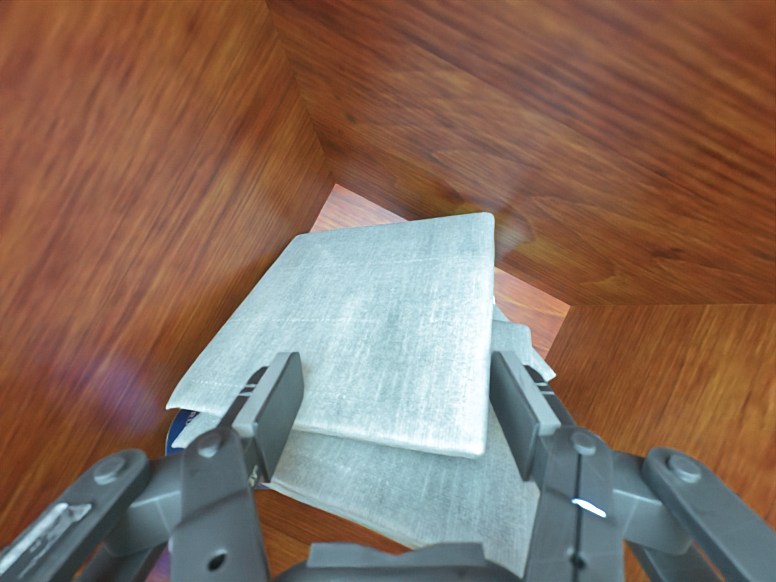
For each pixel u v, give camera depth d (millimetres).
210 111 119
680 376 162
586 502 61
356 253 190
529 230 182
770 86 73
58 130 81
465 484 108
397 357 124
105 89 86
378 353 128
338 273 178
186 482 65
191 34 100
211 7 102
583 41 82
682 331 172
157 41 92
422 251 172
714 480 65
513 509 101
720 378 146
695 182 104
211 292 173
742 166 92
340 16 109
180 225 131
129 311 128
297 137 179
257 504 209
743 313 150
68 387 119
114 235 108
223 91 120
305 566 53
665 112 88
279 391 96
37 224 87
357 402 113
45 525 58
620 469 73
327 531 215
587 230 156
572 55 86
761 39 67
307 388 124
